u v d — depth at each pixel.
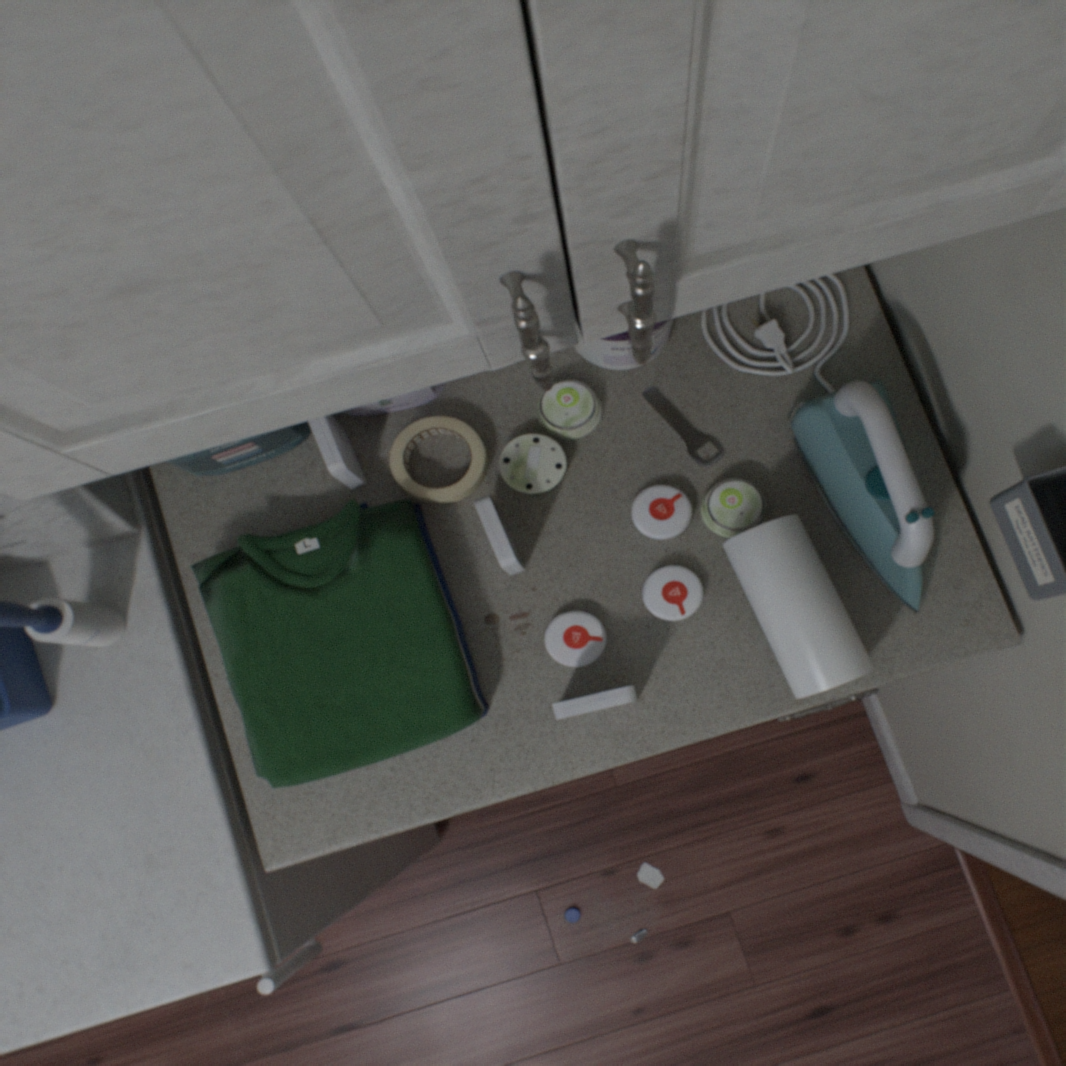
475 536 1.104
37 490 0.575
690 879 1.922
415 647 1.029
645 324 0.517
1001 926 1.904
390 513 1.055
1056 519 0.915
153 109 0.305
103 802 1.049
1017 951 1.899
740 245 0.545
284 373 0.533
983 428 1.024
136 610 1.083
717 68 0.380
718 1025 1.878
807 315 1.147
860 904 1.915
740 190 0.476
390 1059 1.867
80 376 0.459
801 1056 1.870
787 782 1.952
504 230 0.439
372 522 1.054
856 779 1.954
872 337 1.143
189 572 1.096
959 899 1.917
